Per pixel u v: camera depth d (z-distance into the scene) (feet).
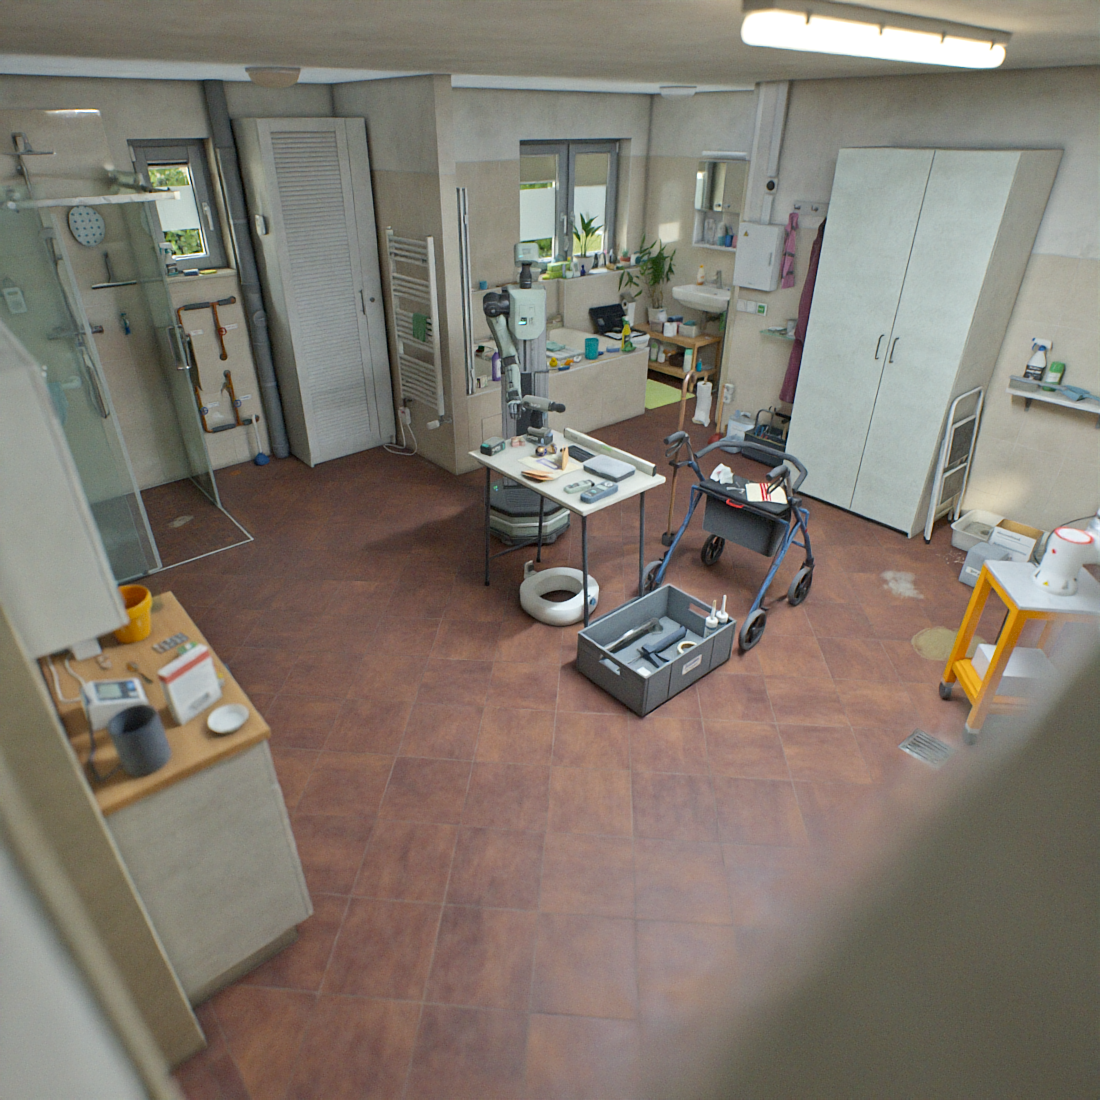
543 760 9.239
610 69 11.931
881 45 5.959
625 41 7.934
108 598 5.027
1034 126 11.882
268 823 6.299
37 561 4.639
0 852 1.255
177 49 8.454
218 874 6.153
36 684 4.209
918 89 12.964
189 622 7.132
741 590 12.570
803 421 14.978
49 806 4.548
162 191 11.473
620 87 17.660
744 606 12.156
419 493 15.865
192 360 14.426
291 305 15.206
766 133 15.369
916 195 11.948
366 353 16.771
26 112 12.394
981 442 14.125
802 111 14.644
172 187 14.703
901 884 0.463
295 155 14.107
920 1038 0.385
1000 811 0.512
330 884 7.717
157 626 7.075
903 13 5.965
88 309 14.104
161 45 8.038
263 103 14.677
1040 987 0.408
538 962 6.994
